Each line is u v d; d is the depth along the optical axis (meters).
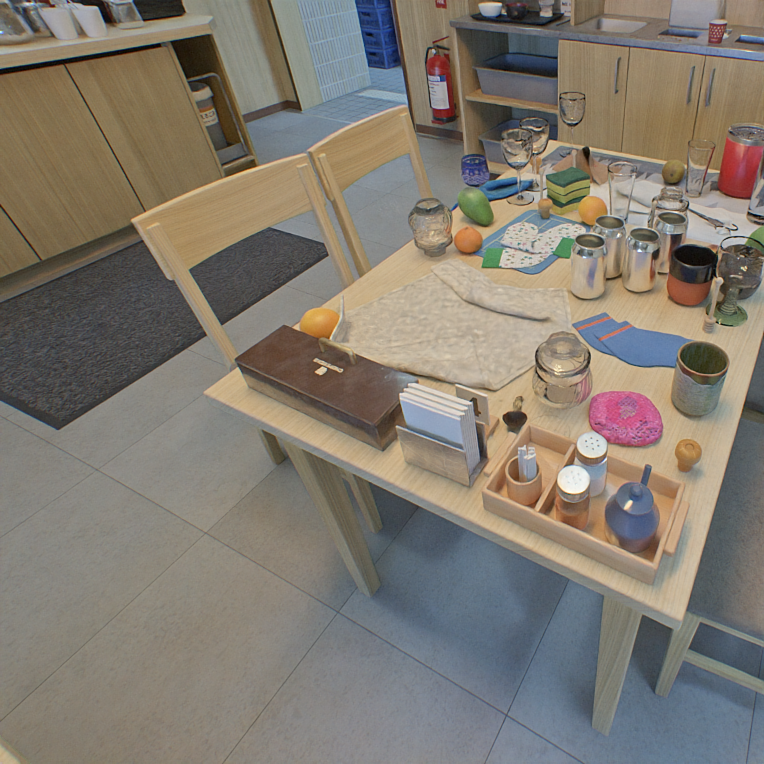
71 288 2.251
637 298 1.017
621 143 2.565
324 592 1.281
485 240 1.178
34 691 1.138
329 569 1.324
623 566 0.595
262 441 1.504
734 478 1.027
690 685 1.134
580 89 2.503
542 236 1.182
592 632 1.214
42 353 1.937
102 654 1.186
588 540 0.596
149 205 2.540
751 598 0.852
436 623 1.227
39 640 1.211
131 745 1.065
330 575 1.313
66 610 1.258
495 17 2.604
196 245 1.202
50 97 2.128
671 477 0.658
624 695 1.119
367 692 1.123
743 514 0.968
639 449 0.740
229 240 1.269
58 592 1.289
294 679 1.142
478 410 0.746
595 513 0.656
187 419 1.700
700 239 1.191
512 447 0.693
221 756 1.047
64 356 1.923
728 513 0.969
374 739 1.063
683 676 1.147
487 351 0.889
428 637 1.204
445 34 3.253
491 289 1.004
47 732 1.085
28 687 1.144
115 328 2.045
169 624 1.229
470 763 1.034
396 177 3.160
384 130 1.641
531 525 0.636
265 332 2.038
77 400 1.758
